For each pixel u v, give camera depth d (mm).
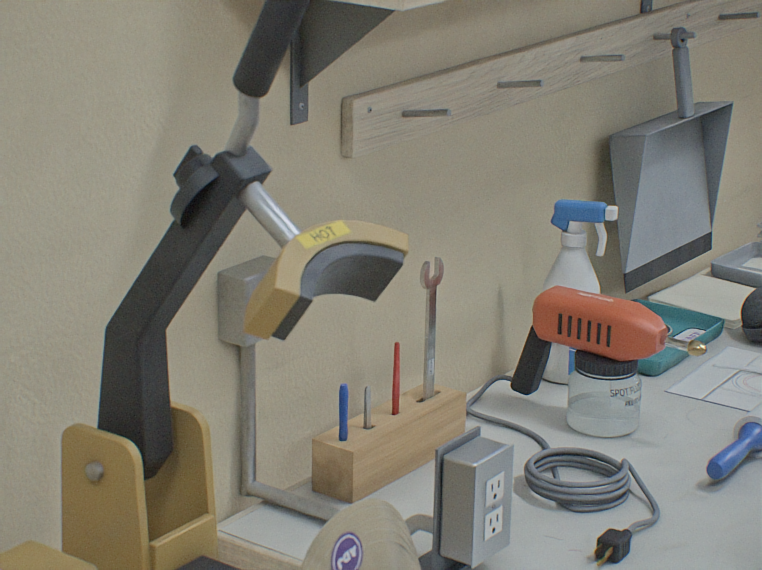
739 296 2864
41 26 1802
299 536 2104
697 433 2400
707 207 2922
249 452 2175
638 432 2399
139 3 1904
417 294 2426
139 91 1930
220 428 2152
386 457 2221
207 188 1583
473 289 2534
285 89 2122
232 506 2200
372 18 2049
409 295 2411
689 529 2139
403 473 2258
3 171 1801
